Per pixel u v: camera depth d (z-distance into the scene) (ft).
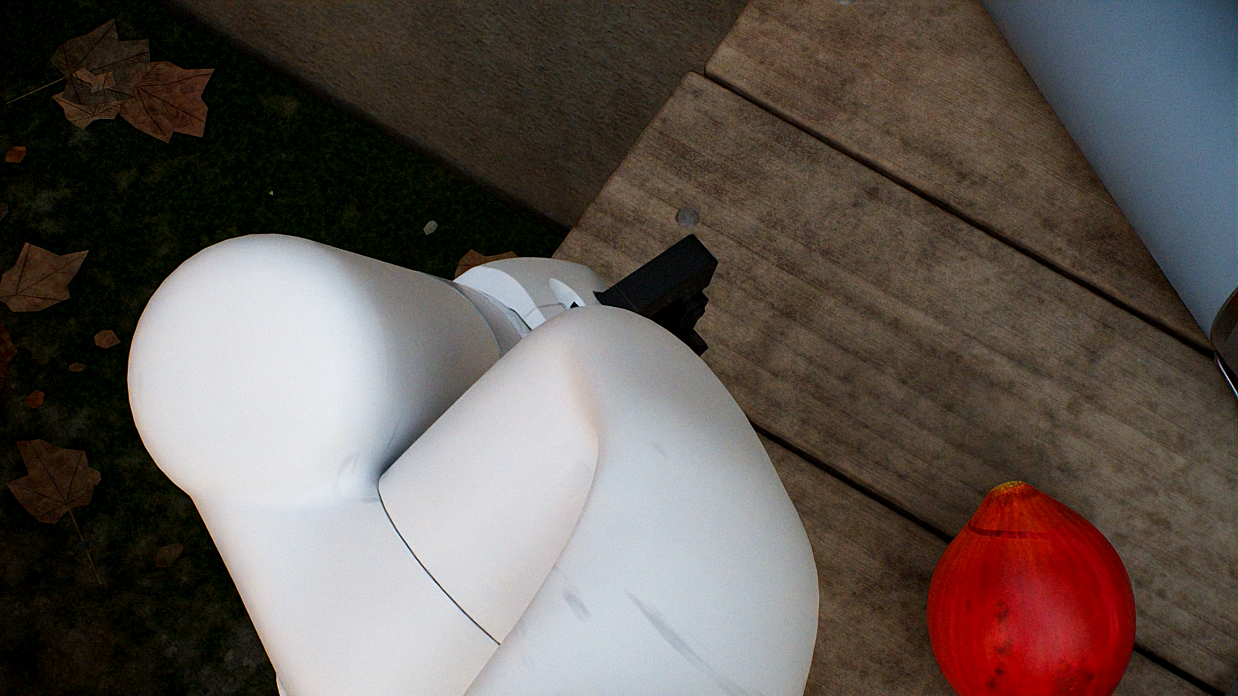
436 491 2.768
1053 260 4.040
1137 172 3.857
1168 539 3.874
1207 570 3.858
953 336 3.982
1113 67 3.875
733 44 4.153
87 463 6.876
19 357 6.990
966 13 4.189
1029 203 4.069
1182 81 3.830
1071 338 3.987
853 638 3.800
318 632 2.781
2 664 6.680
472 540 2.743
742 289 3.998
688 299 3.540
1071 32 3.916
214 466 2.828
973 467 3.905
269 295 2.822
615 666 2.434
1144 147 3.844
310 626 2.785
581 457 2.723
